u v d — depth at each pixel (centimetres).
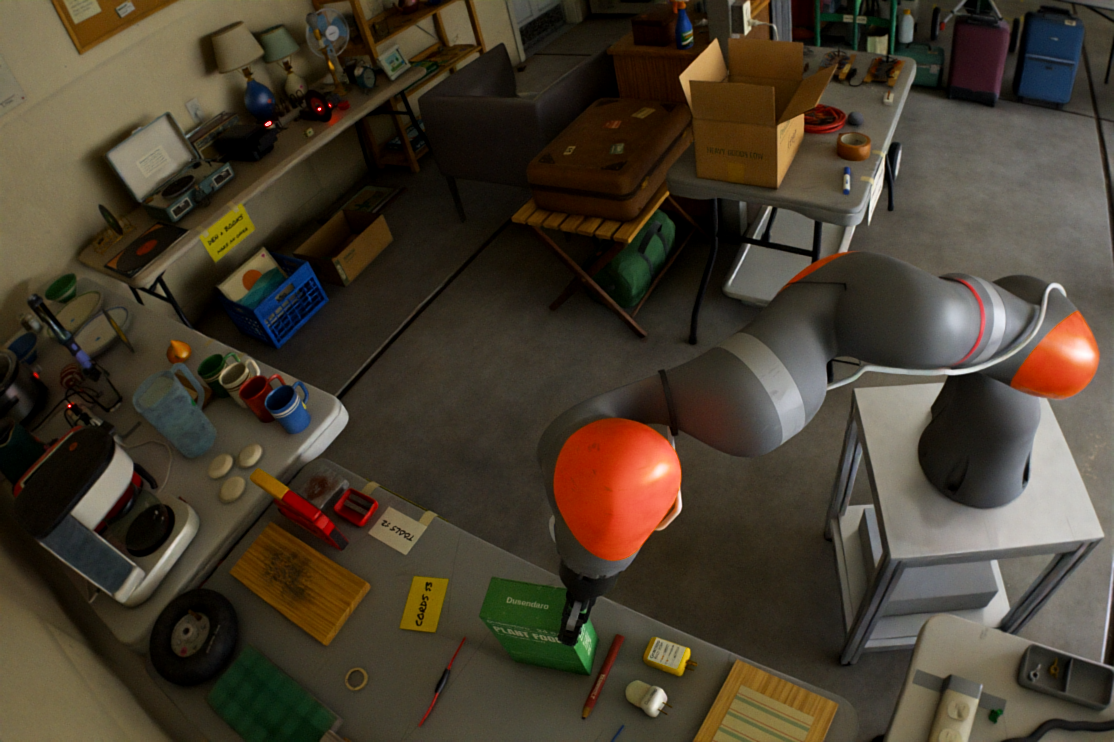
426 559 119.7
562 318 272.5
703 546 190.6
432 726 97.2
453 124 287.6
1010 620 136.3
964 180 291.8
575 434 68.3
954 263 252.9
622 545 67.8
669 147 233.1
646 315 264.5
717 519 196.0
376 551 122.7
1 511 152.2
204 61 288.5
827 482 196.8
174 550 126.6
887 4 425.6
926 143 319.9
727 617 173.9
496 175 298.1
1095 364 86.1
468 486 222.0
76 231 258.9
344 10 349.2
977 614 144.2
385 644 108.7
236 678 105.5
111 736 79.8
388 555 121.7
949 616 93.2
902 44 366.0
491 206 345.9
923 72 358.4
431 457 233.8
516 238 319.9
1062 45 300.7
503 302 287.0
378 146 402.3
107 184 265.8
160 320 198.1
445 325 283.6
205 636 110.9
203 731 100.7
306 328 302.7
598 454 63.7
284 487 119.9
